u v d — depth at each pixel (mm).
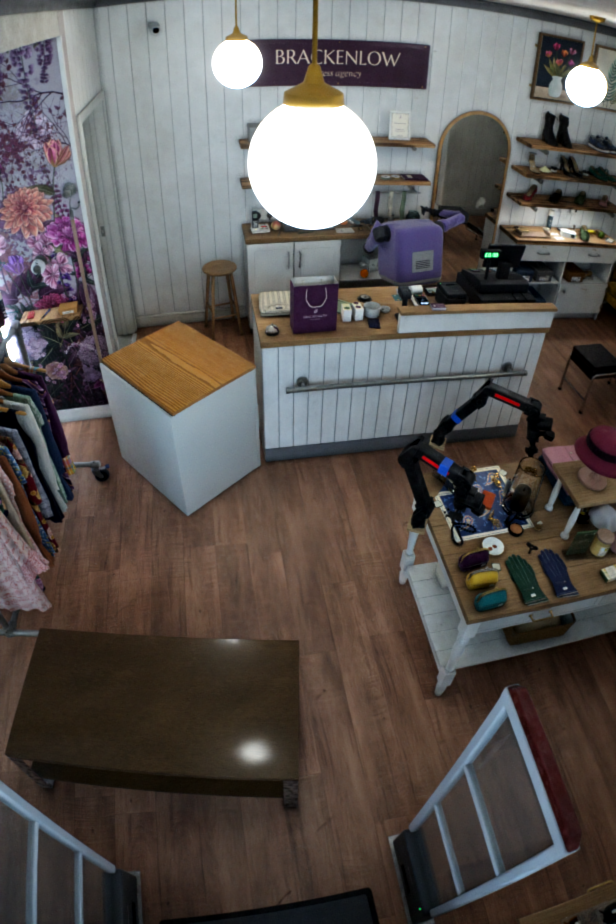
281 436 3773
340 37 3763
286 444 3826
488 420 3975
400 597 3131
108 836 2186
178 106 3952
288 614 3052
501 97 4206
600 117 4371
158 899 2006
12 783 2317
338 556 3336
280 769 2038
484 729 1281
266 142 949
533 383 4624
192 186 4411
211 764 2045
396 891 2046
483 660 2636
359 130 950
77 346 3809
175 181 4357
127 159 4160
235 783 2247
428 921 1944
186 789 2220
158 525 3488
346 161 940
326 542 3410
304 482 3766
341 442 3890
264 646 2425
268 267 4625
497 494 2612
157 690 2262
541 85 4122
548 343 5108
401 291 3367
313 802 2335
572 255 4940
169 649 2402
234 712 2204
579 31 3821
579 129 4444
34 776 2195
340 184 959
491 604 2130
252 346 4941
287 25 3654
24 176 2974
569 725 2553
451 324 3366
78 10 2880
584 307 5364
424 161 4541
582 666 2785
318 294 3184
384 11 3654
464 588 2238
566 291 5208
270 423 3685
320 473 3827
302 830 2244
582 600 2288
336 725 2603
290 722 2177
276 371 3425
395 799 2340
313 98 904
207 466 3453
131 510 3572
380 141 4209
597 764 2394
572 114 4343
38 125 2796
